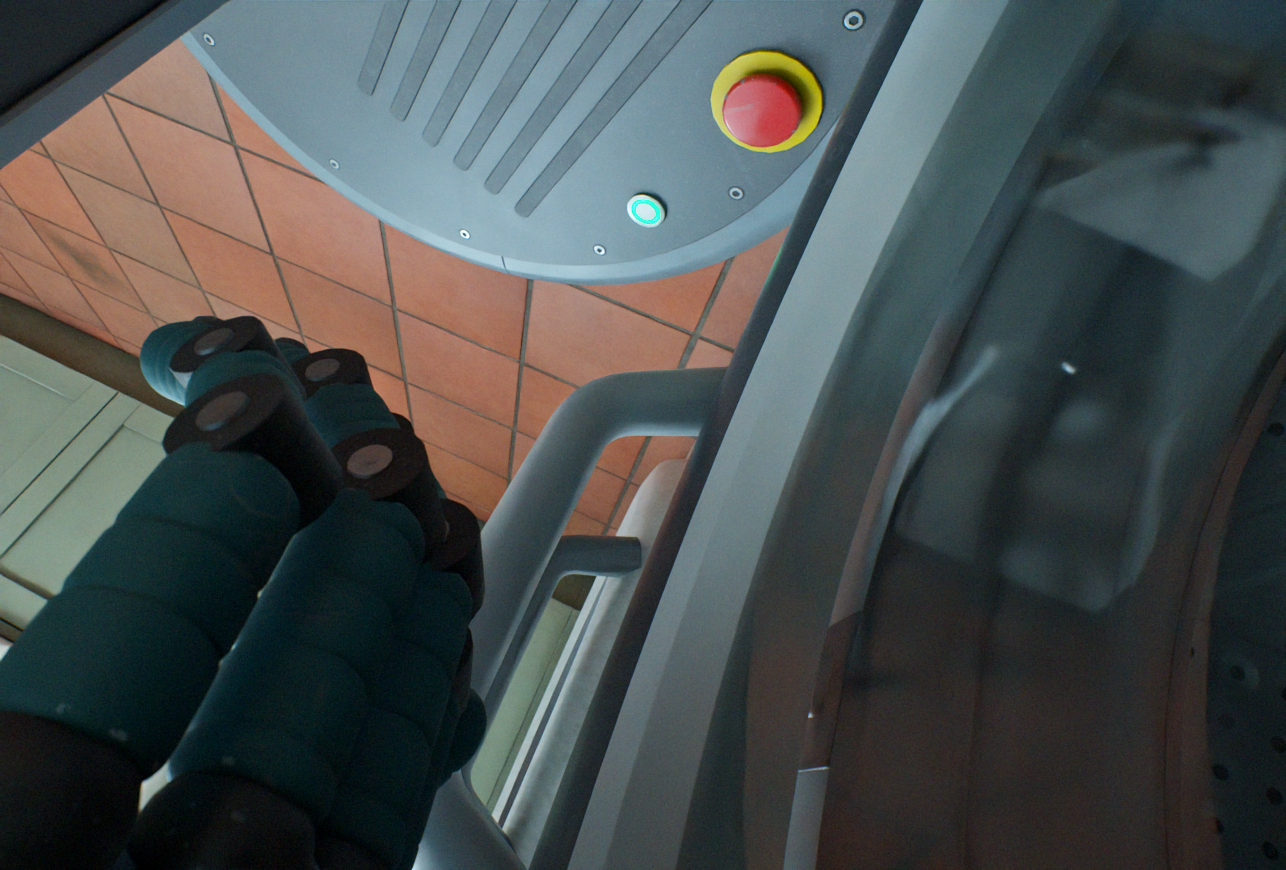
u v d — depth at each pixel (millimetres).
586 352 902
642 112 339
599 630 369
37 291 1618
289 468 75
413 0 344
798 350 196
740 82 298
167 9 285
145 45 291
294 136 461
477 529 115
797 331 198
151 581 59
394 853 83
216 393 80
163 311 1392
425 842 164
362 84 399
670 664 166
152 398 1637
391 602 86
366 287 1003
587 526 1340
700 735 150
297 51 402
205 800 63
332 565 83
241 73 435
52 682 52
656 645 172
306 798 67
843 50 280
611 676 178
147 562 60
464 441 1273
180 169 966
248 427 72
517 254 459
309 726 70
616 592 383
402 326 1045
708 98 319
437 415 1236
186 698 59
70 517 1436
